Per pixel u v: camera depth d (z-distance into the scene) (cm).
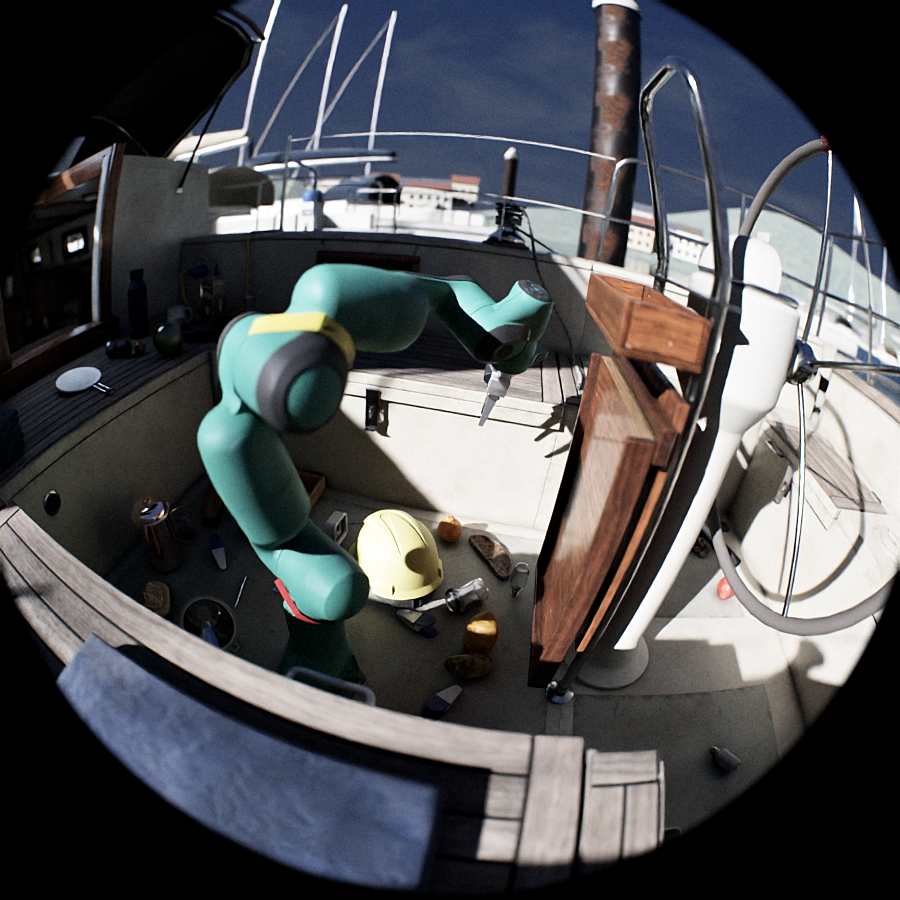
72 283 270.0
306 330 43.6
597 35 183.3
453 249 151.2
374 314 50.1
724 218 37.5
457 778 29.6
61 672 25.3
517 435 119.2
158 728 23.2
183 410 117.8
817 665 62.3
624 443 48.1
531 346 80.4
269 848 16.3
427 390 116.4
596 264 144.6
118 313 136.7
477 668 80.1
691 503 63.4
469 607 101.0
